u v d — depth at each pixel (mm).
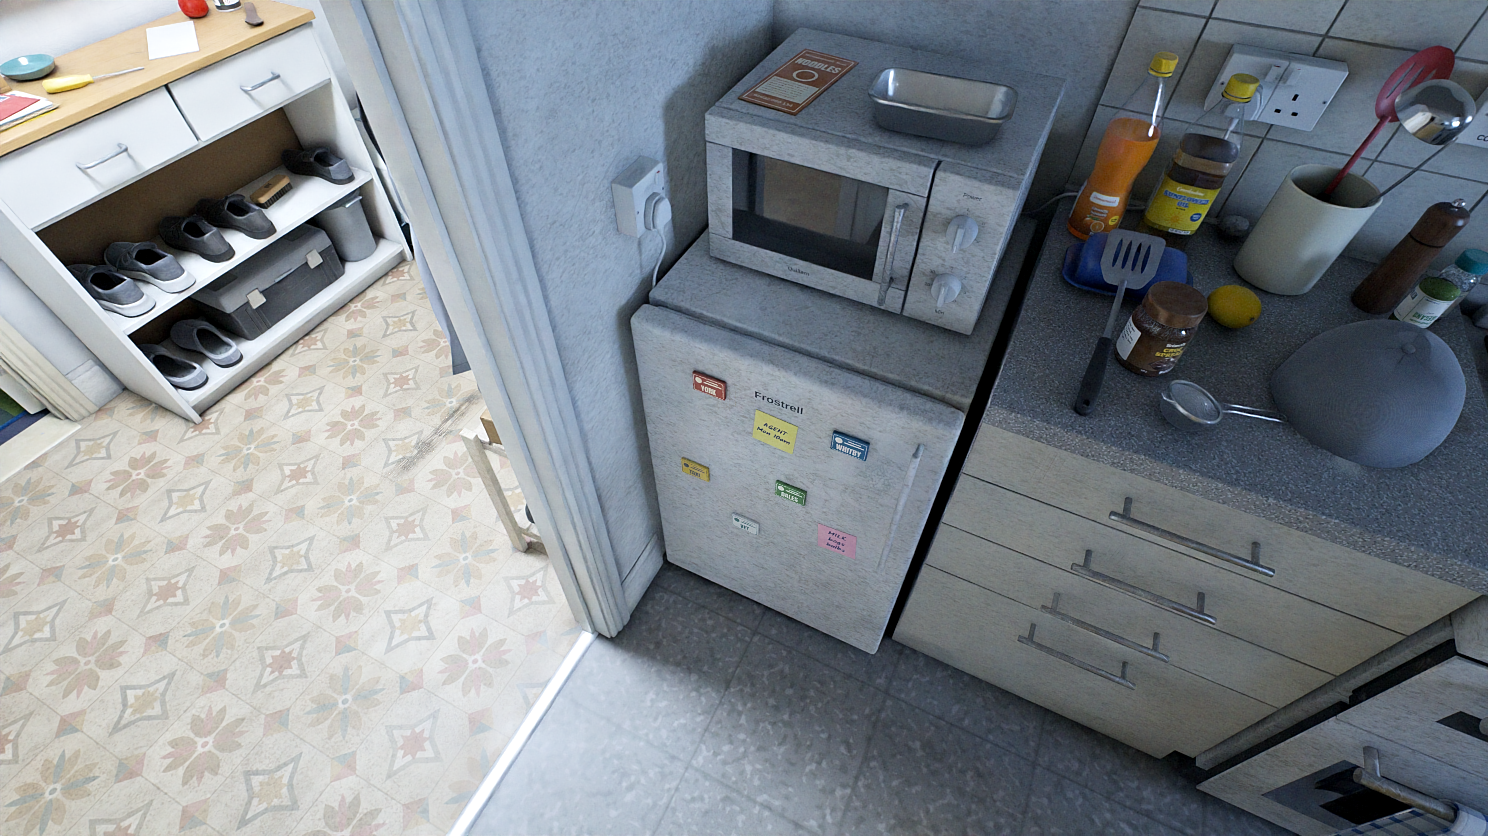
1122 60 1110
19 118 1535
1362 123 1031
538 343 969
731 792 1450
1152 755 1498
